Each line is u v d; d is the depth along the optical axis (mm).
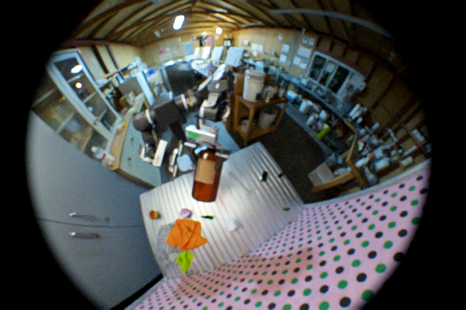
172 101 375
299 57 1887
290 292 90
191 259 400
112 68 901
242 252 445
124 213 461
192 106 444
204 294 171
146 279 246
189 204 598
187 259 388
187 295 166
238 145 1756
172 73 1639
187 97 434
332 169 1456
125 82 1074
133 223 493
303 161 1576
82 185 212
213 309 96
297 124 2116
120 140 705
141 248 411
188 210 536
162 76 1705
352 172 605
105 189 381
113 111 754
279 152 1680
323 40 1014
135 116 346
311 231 291
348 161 630
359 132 859
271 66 2828
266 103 1121
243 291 157
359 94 1010
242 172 724
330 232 200
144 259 363
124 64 1242
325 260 118
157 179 1219
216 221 546
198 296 161
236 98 1315
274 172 719
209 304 118
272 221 534
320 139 1830
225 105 331
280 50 2241
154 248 405
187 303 120
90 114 398
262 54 2955
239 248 452
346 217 189
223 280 247
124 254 258
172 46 2932
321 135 1763
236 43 3647
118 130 784
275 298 91
